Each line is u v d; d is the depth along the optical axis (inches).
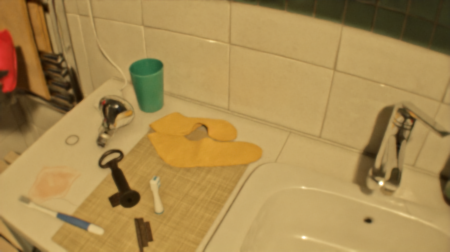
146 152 27.45
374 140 26.63
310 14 23.20
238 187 25.07
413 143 25.14
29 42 32.00
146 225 22.01
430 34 20.08
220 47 28.00
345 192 23.98
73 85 34.98
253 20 25.36
